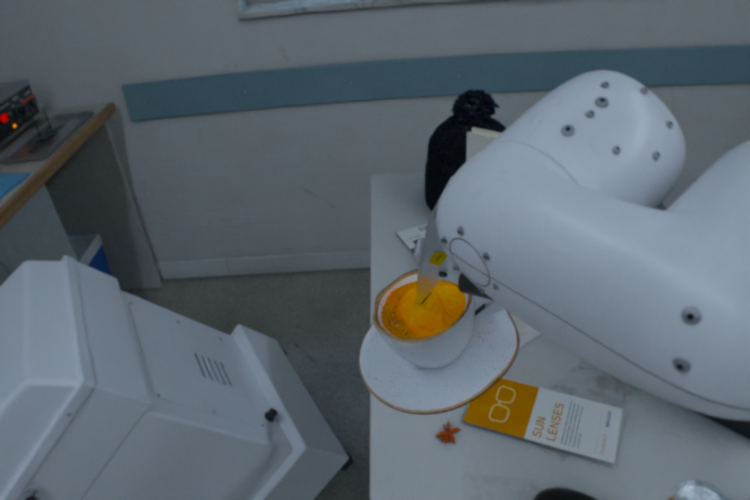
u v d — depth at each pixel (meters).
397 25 2.031
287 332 2.339
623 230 0.189
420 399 0.519
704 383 0.176
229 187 2.433
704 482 0.559
